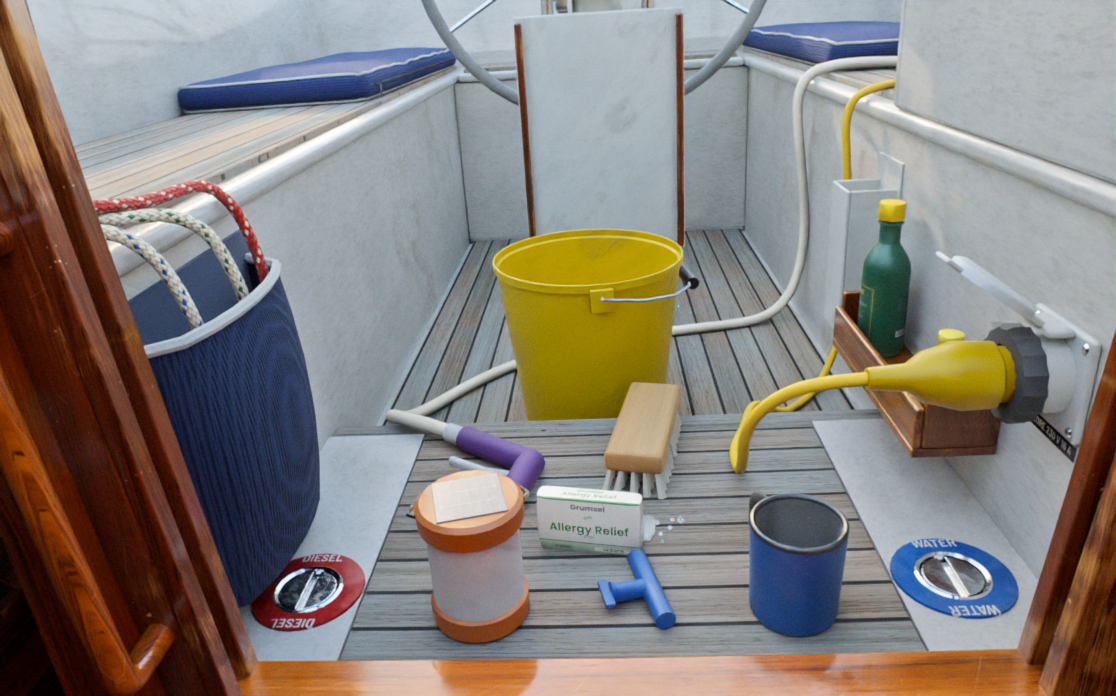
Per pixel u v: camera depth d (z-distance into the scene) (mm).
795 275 1499
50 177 481
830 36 1451
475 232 2192
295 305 951
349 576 775
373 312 1271
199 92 1388
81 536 563
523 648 677
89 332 487
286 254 929
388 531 851
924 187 936
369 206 1270
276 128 1118
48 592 574
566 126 1541
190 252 710
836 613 676
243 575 683
